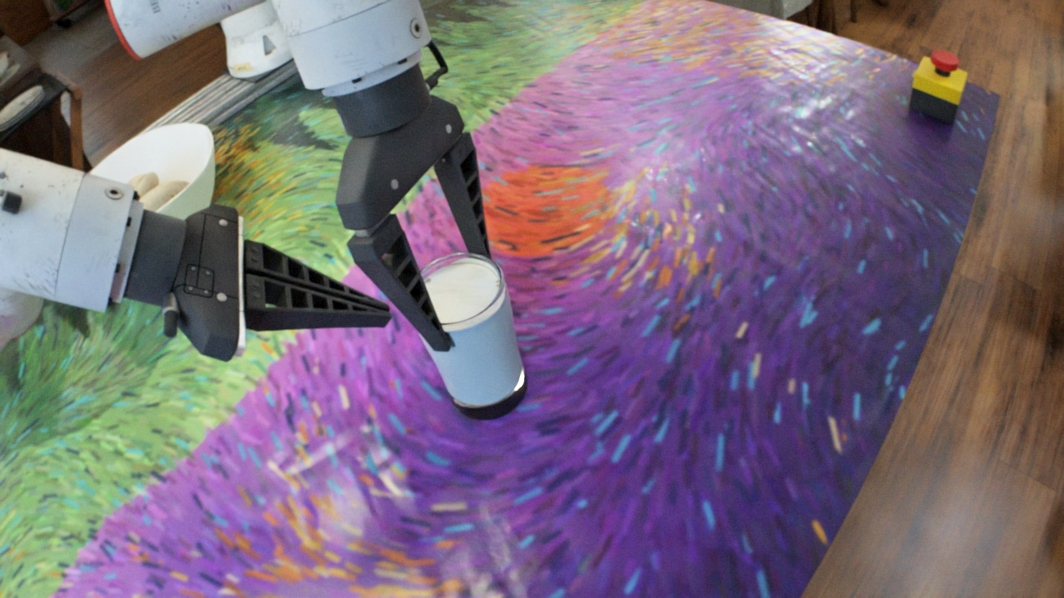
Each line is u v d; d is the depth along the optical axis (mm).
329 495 498
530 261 642
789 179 674
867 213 624
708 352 541
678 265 612
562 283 617
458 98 877
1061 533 1066
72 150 1669
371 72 328
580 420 516
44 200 279
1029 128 2032
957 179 642
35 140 2098
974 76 2310
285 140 881
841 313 546
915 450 1303
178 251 340
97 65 4132
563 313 592
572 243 651
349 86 339
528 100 846
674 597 409
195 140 797
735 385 515
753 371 521
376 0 310
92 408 592
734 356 534
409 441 524
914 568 1124
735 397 508
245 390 582
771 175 682
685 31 937
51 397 612
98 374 625
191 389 592
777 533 426
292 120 919
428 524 472
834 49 863
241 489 509
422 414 540
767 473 459
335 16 306
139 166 809
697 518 446
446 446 516
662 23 964
